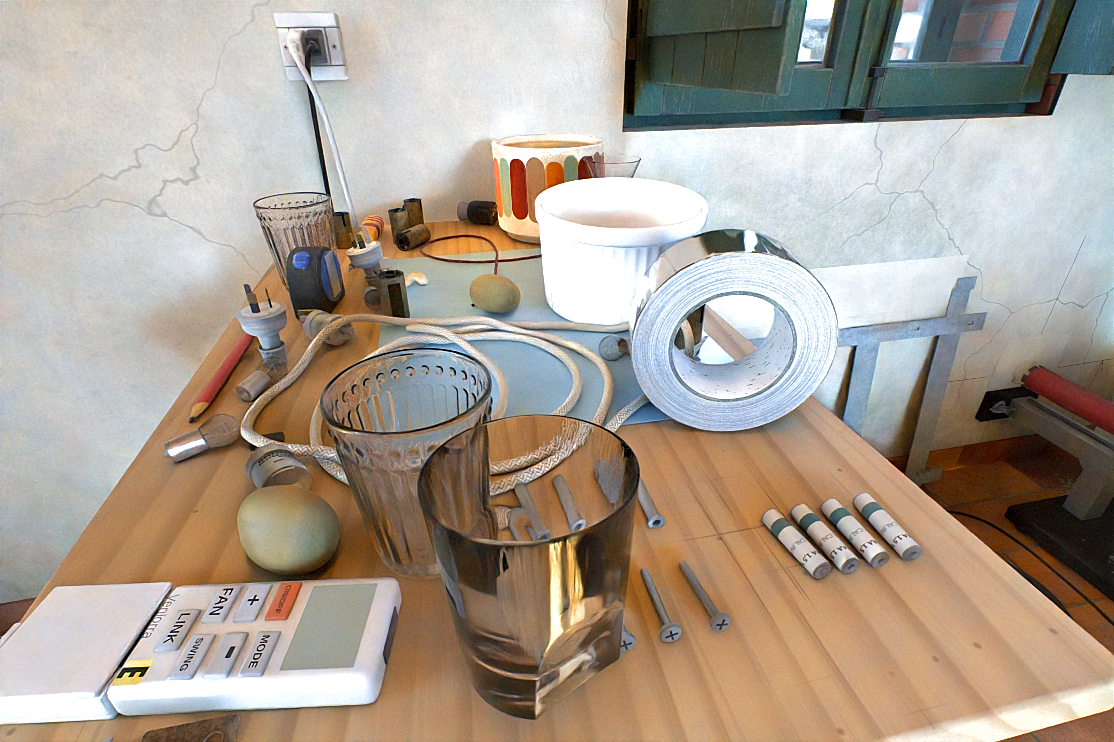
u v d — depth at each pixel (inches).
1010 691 9.38
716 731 8.88
